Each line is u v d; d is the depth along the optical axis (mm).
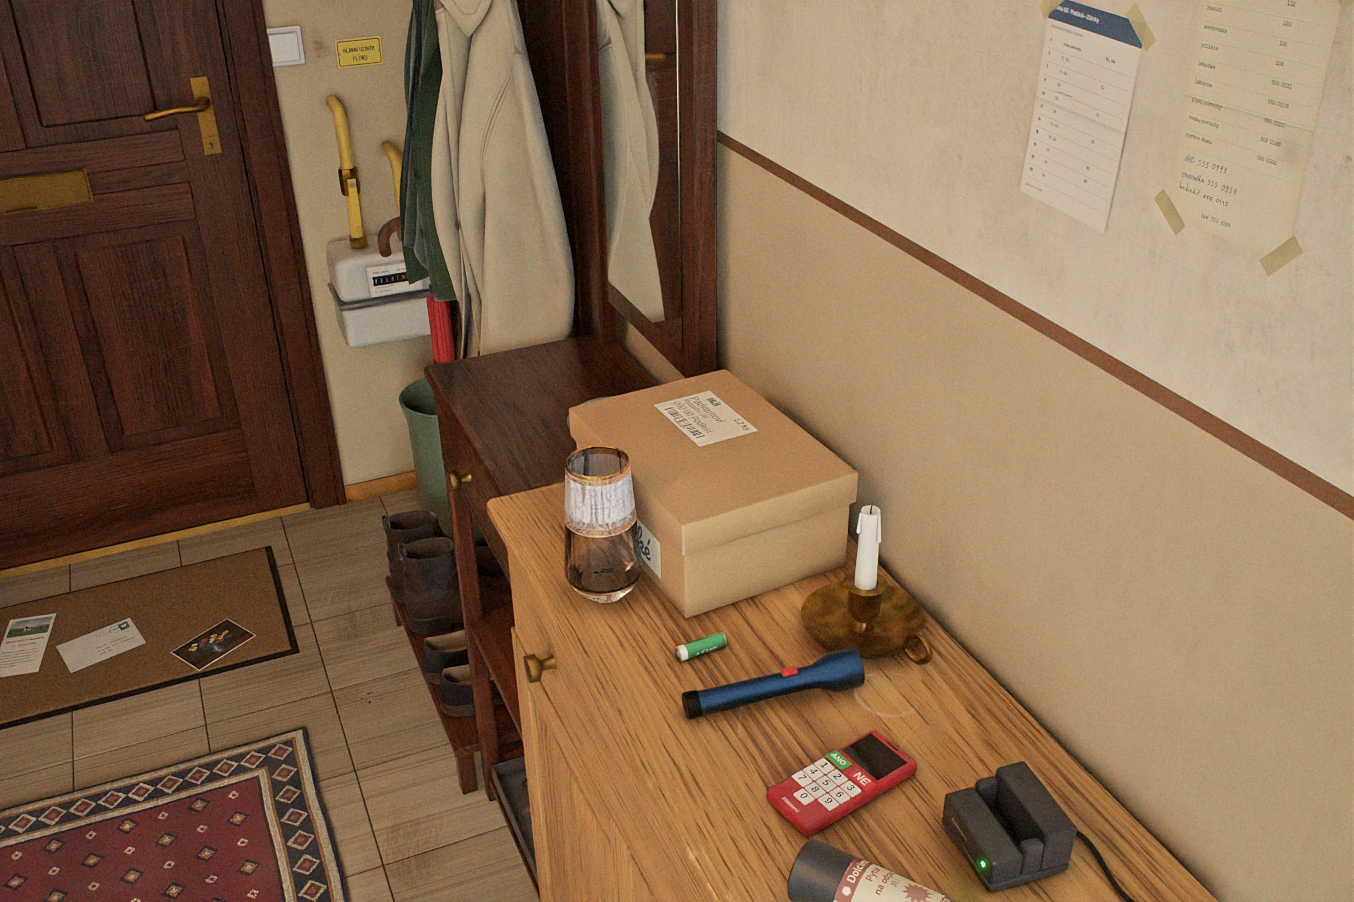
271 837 2198
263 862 2149
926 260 1124
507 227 1921
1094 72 873
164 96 2600
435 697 2354
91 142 2572
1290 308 761
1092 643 1016
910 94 1091
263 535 3064
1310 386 759
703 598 1209
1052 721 1093
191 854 2166
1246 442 817
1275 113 738
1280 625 823
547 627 1306
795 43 1258
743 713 1092
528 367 1852
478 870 2139
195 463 2989
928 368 1158
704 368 1574
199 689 2563
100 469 2899
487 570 2647
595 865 1350
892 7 1087
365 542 3031
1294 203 740
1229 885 922
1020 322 1015
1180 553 898
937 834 967
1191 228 823
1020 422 1044
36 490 2859
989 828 924
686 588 1193
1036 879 926
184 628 2723
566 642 1189
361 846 2189
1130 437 922
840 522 1253
